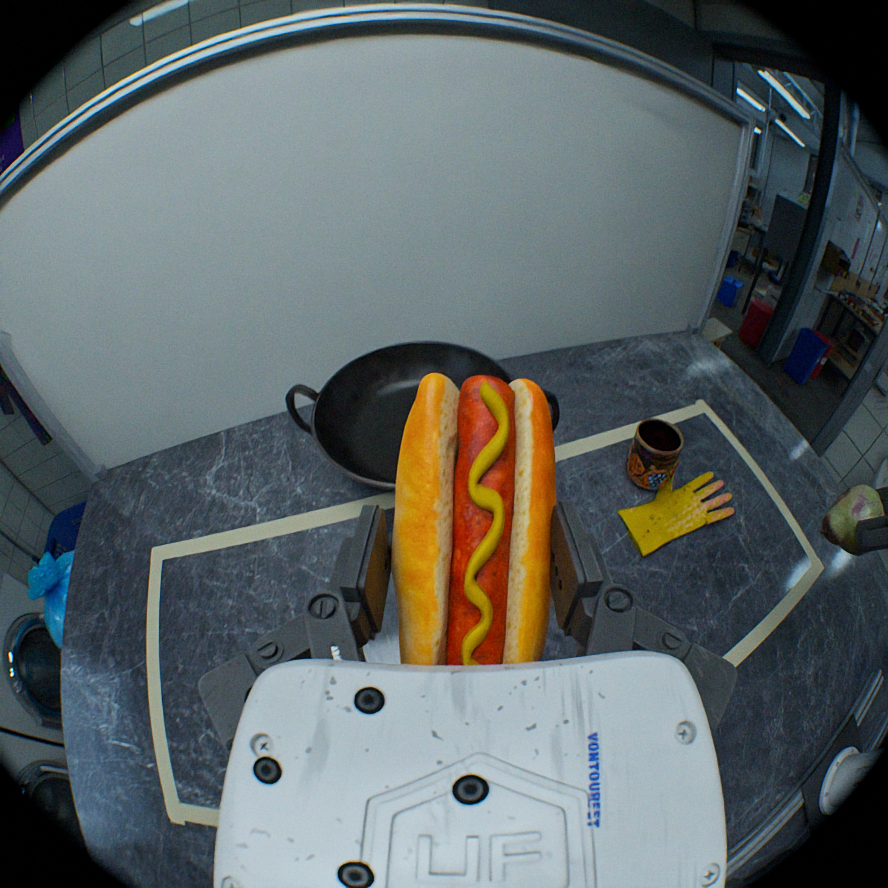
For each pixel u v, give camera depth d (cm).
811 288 164.1
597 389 71.7
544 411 13.6
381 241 52.5
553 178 50.1
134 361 50.1
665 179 51.9
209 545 51.3
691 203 57.0
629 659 5.9
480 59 31.4
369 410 58.7
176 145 28.5
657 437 54.3
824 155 76.6
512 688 5.8
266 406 69.1
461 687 5.9
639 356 79.6
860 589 31.5
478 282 63.4
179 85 21.3
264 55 23.3
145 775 23.3
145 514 55.2
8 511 87.5
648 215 58.6
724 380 73.6
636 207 56.8
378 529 12.1
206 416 65.3
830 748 13.9
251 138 33.0
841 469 77.1
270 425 69.2
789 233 181.8
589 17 45.2
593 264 66.0
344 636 8.4
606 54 29.7
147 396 56.3
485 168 46.8
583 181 51.2
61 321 36.8
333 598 9.7
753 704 27.7
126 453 62.9
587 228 59.2
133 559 48.5
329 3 39.4
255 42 20.2
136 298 42.6
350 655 7.9
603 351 80.9
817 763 14.2
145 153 26.8
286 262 49.9
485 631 11.4
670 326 86.4
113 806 16.5
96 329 42.1
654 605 41.8
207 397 62.3
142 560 48.6
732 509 47.3
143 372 52.5
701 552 45.9
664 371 75.7
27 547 96.5
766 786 17.2
